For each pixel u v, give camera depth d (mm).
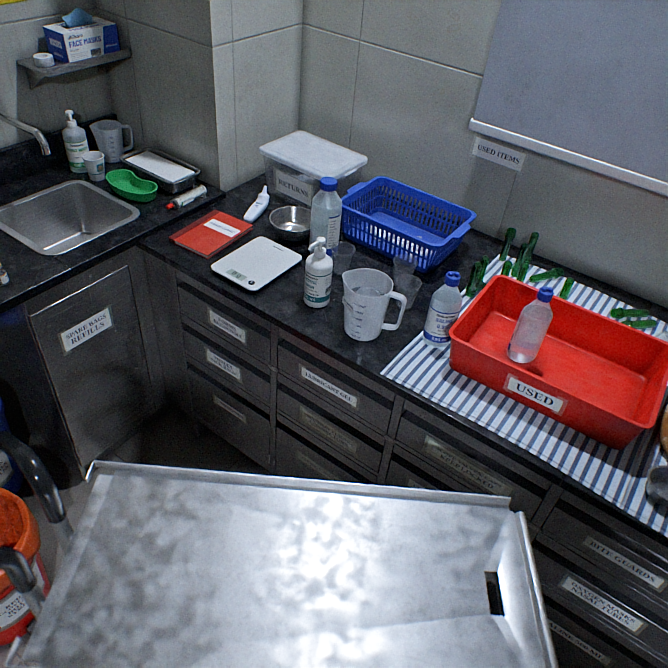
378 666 839
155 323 1953
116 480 1032
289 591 910
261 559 945
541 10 1426
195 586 904
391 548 977
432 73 1734
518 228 1823
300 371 1589
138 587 896
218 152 1859
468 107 1721
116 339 1838
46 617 853
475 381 1382
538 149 1594
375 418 1496
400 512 1029
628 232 1630
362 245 1787
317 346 1452
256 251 1686
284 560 946
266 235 1786
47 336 1610
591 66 1423
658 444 1280
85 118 2002
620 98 1420
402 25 1714
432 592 926
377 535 993
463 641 874
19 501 1554
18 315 1574
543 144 1580
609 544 1233
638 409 1335
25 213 1796
